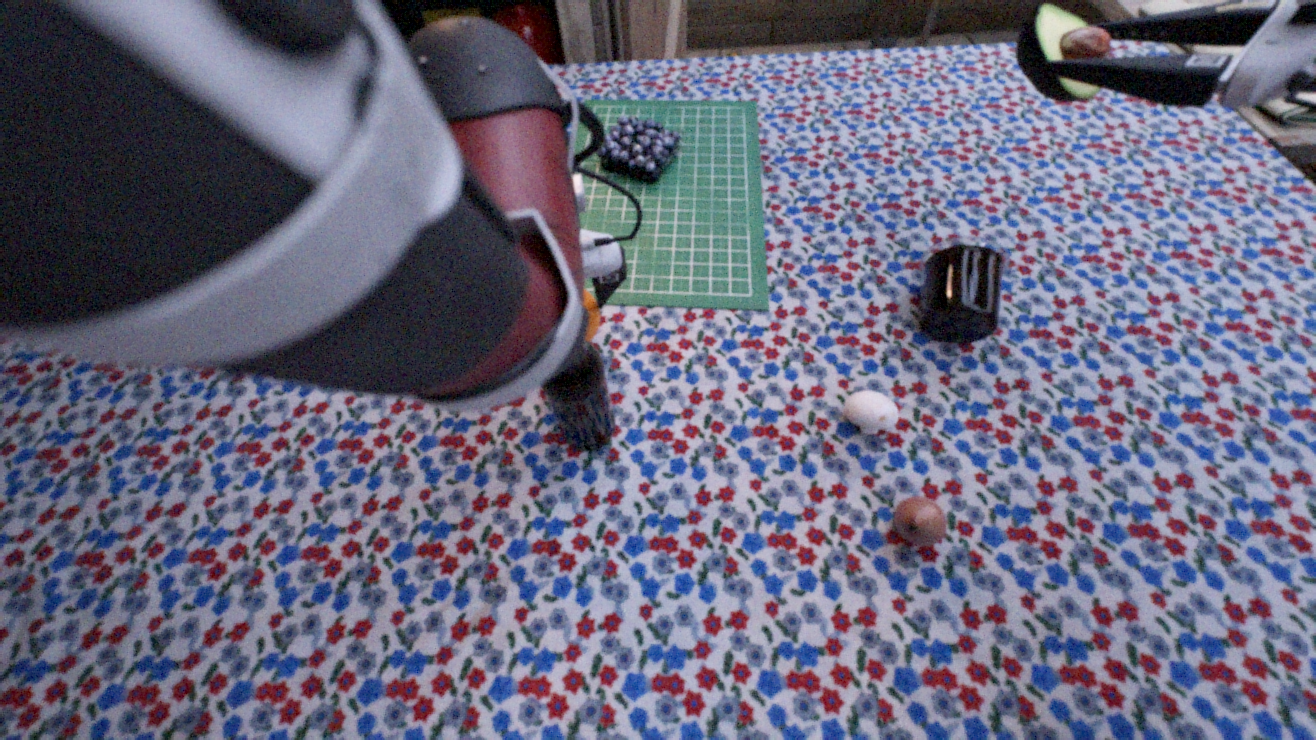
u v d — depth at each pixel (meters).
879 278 0.679
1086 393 0.578
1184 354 0.600
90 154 0.063
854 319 0.645
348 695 0.449
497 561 0.505
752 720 0.429
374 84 0.095
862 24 2.508
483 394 0.203
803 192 0.774
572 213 0.276
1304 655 0.439
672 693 0.441
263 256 0.086
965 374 0.597
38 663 0.472
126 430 0.599
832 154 0.819
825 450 0.554
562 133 0.293
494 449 0.569
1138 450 0.541
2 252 0.065
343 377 0.137
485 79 0.254
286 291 0.094
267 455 0.575
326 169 0.089
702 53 2.551
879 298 0.661
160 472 0.569
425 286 0.126
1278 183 0.746
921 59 0.956
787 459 0.550
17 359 0.660
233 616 0.487
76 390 0.631
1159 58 0.396
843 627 0.463
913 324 0.637
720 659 0.454
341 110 0.090
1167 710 0.422
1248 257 0.675
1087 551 0.490
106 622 0.489
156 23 0.062
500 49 0.260
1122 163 0.782
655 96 0.924
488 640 0.468
